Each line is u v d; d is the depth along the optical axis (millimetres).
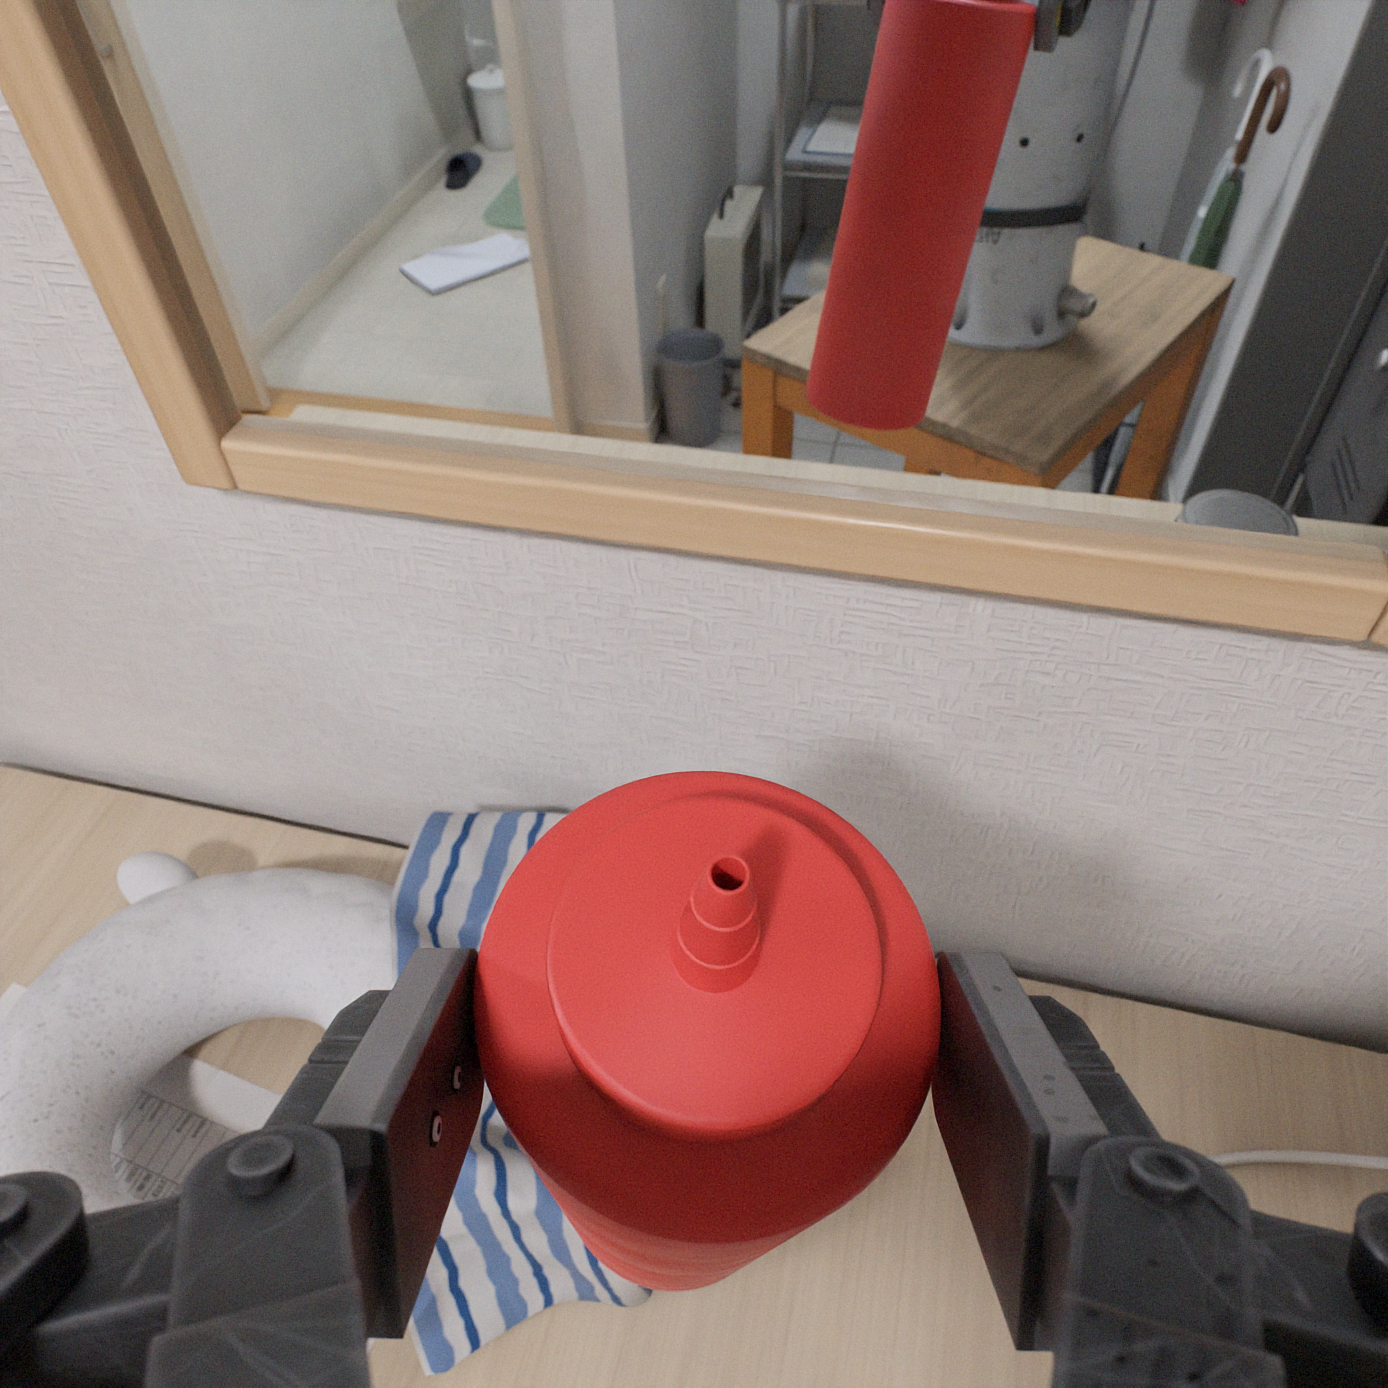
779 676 386
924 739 390
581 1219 134
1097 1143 87
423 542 383
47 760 588
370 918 427
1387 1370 73
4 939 503
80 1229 80
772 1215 110
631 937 113
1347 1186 401
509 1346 378
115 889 520
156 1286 79
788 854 119
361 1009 119
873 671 371
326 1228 78
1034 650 345
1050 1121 91
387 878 516
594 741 444
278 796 549
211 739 525
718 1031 109
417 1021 108
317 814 552
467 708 450
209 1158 86
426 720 464
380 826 544
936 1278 387
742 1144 112
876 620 354
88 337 354
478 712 450
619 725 431
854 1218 402
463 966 120
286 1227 78
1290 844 380
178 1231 78
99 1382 78
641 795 134
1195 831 388
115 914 439
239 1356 61
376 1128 92
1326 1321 75
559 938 113
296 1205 80
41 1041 391
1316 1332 74
